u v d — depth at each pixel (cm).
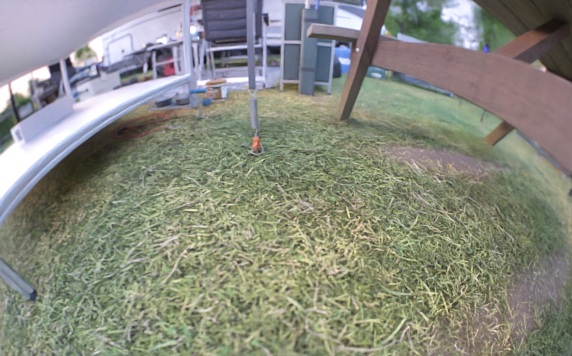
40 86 166.6
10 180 12.9
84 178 49.3
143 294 25.5
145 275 28.6
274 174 55.6
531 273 22.2
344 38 62.3
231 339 21.9
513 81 11.6
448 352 16.6
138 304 23.5
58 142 26.2
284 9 104.7
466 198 49.3
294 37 118.8
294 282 30.4
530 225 34.4
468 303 23.4
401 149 72.1
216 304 26.8
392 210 45.4
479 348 15.2
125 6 49.9
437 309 24.3
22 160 19.9
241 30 138.2
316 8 101.2
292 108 107.4
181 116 95.7
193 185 50.0
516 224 35.6
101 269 26.8
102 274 26.0
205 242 36.0
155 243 34.8
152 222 39.2
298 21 110.7
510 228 35.4
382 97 155.4
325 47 122.6
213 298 27.3
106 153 66.3
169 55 283.8
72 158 63.1
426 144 79.5
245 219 42.0
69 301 17.9
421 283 28.6
